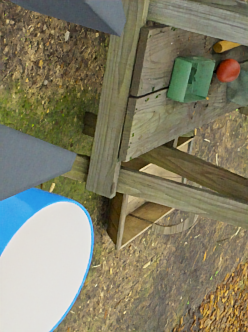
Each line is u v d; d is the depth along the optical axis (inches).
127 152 72.16
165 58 72.96
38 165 2.42
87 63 84.46
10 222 16.09
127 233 100.90
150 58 70.08
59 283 19.02
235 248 164.40
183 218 129.05
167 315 137.76
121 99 71.04
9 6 69.12
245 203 73.35
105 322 112.51
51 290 18.99
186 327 151.49
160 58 71.97
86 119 87.74
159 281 127.88
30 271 19.21
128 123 71.28
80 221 18.40
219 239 151.60
